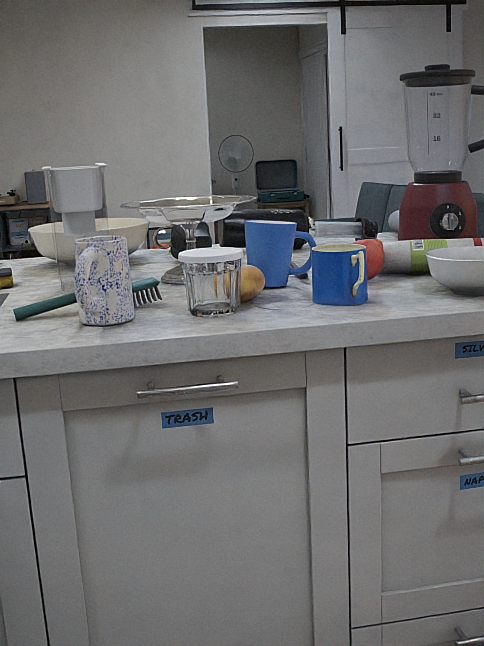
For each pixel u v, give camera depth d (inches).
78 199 54.60
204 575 46.76
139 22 237.13
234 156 350.14
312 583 47.76
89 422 43.61
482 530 49.21
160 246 75.04
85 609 46.00
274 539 46.99
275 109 364.11
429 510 48.28
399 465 46.93
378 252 53.74
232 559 46.83
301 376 44.71
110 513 44.96
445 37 250.94
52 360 41.27
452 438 47.12
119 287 45.36
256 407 45.00
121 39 237.35
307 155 364.82
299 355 44.43
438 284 52.67
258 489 46.12
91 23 234.98
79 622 45.77
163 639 47.25
